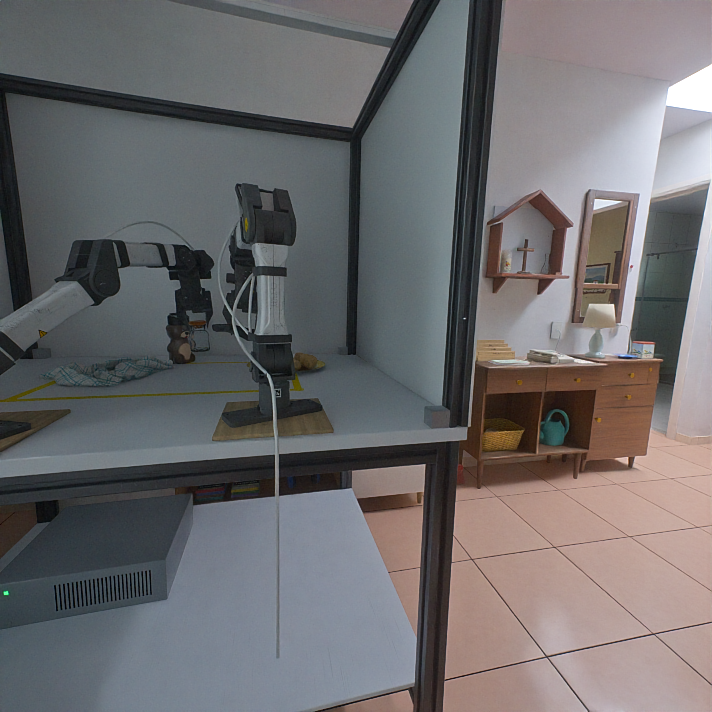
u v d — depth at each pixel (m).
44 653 0.909
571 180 2.321
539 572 1.521
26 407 0.776
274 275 0.685
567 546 1.689
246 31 1.788
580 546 1.692
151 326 1.448
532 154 2.232
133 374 1.090
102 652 0.910
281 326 0.708
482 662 1.141
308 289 1.570
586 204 2.353
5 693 0.823
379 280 1.267
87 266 0.766
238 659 0.894
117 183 1.349
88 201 1.337
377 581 1.143
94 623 0.988
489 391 2.029
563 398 2.465
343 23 0.946
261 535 1.349
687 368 2.988
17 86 1.214
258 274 0.684
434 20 0.839
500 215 2.161
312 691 0.827
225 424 0.670
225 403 0.831
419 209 0.926
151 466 0.592
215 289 1.482
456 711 1.006
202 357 1.457
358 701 1.025
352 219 1.529
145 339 1.450
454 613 1.311
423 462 0.711
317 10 1.833
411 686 0.851
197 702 0.803
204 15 1.740
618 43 2.036
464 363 0.692
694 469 2.539
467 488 2.179
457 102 0.739
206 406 0.805
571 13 1.832
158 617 1.006
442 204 0.804
